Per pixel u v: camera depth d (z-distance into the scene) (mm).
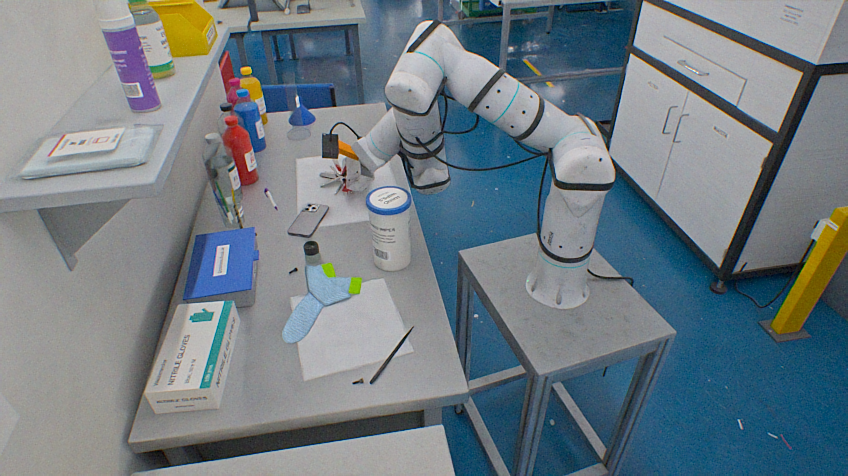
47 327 786
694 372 2021
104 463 901
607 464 1582
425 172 1349
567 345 1185
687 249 2631
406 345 1134
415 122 1148
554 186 1124
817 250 1918
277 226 1508
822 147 1972
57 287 825
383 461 973
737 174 2161
